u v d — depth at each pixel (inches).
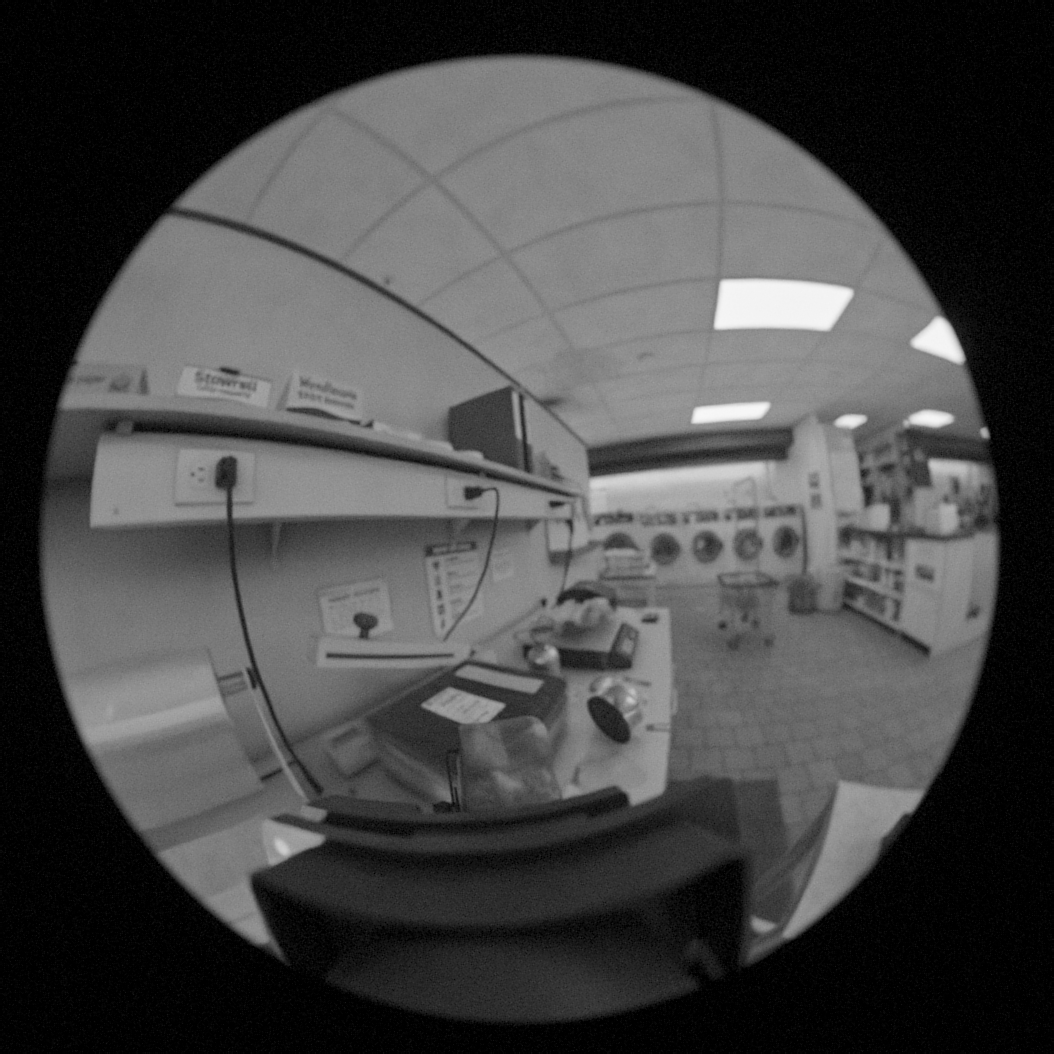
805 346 49.82
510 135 11.79
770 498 143.52
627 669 29.66
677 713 59.98
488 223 31.23
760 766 31.80
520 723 3.36
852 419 86.09
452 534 38.38
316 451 13.15
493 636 45.83
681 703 63.83
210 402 6.44
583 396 116.43
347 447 15.57
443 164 16.33
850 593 79.00
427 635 33.04
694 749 44.96
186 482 6.49
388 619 27.96
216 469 7.63
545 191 23.91
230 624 13.57
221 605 13.12
